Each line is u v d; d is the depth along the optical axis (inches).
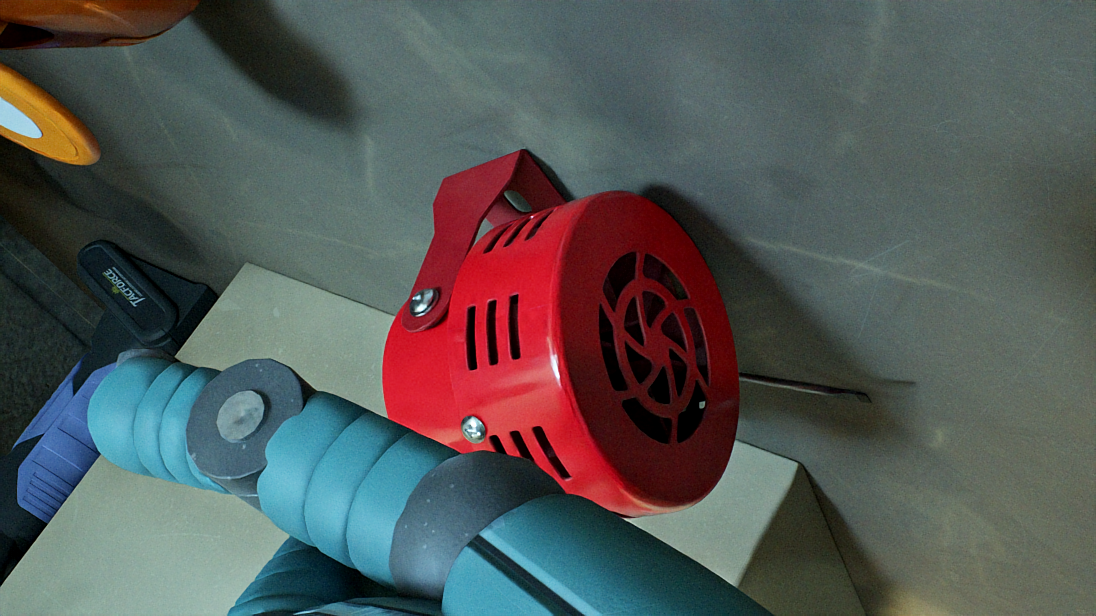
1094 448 12.52
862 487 16.51
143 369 5.68
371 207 17.42
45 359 34.15
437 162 15.05
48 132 12.58
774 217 12.06
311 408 5.22
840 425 15.25
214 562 19.39
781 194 11.66
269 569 5.30
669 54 10.76
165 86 17.71
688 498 12.10
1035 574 15.90
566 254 11.37
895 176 10.51
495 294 11.58
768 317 13.87
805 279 12.74
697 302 13.00
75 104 20.55
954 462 14.44
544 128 12.98
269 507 5.19
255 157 18.19
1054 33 8.30
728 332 13.38
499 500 4.66
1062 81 8.62
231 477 5.18
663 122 11.70
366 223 18.05
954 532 16.14
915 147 10.05
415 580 4.67
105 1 12.44
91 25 12.61
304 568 5.24
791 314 13.53
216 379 5.45
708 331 13.05
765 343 14.45
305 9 13.57
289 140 16.95
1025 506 14.42
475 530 4.62
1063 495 13.70
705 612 4.10
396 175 16.03
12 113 12.50
